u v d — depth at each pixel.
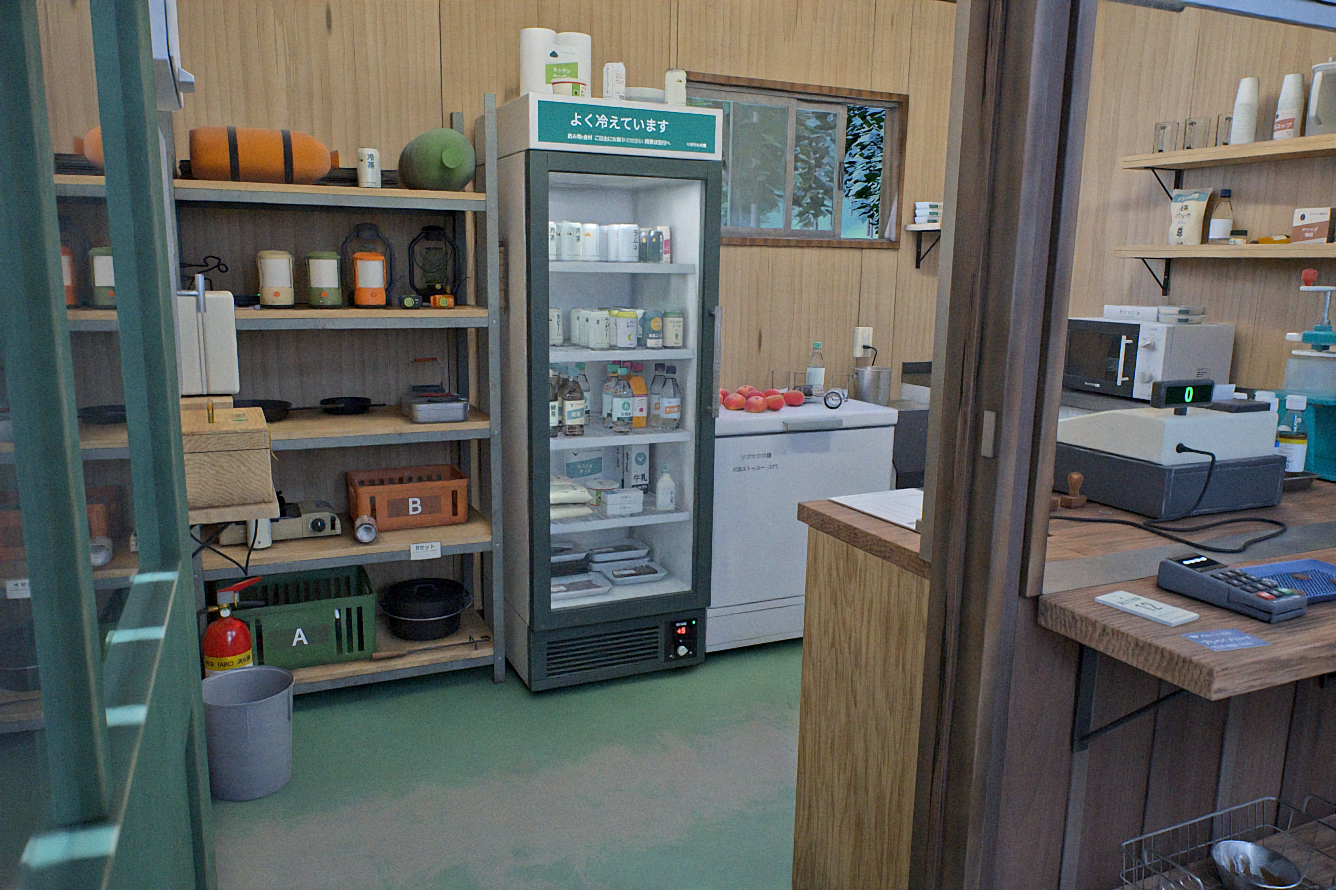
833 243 3.911
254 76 2.974
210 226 2.997
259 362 3.124
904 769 1.622
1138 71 3.741
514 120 2.806
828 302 3.968
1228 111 3.423
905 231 4.061
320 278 2.808
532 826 2.369
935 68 3.979
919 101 3.976
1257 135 3.335
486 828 2.357
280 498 3.079
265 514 1.781
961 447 1.328
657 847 2.292
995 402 1.281
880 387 3.843
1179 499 1.775
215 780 2.454
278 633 2.918
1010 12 1.214
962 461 1.328
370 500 3.347
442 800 2.476
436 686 3.138
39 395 0.391
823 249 3.914
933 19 3.934
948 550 1.365
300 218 3.098
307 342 3.173
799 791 1.935
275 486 3.211
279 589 3.201
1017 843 1.453
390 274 3.116
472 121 3.263
